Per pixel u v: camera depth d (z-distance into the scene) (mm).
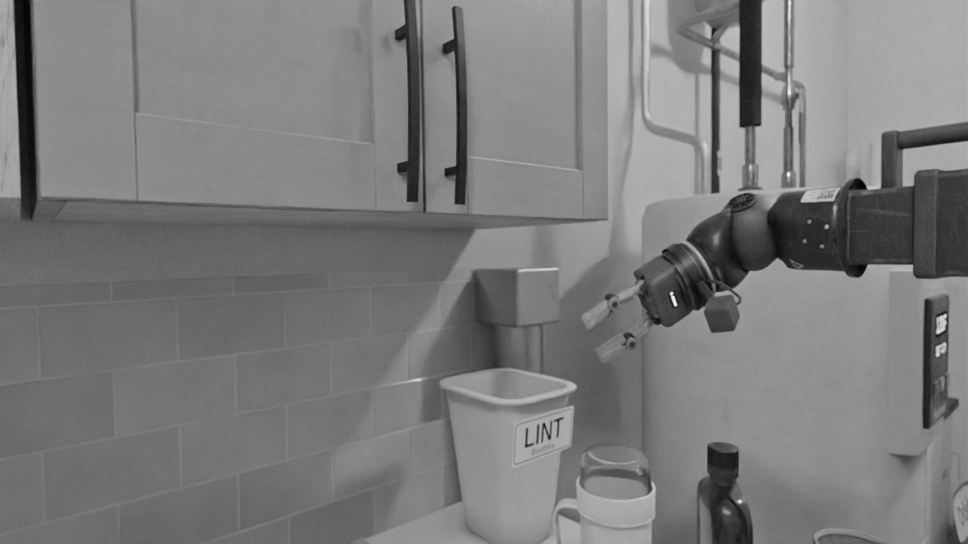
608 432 1423
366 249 963
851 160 2409
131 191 454
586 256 1354
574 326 1329
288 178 539
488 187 706
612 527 697
